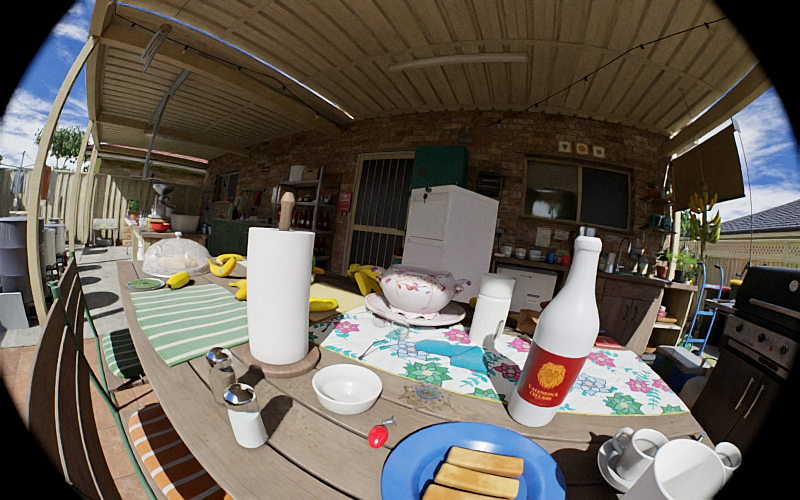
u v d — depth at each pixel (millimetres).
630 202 1754
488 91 1925
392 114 2791
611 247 1815
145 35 568
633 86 1017
